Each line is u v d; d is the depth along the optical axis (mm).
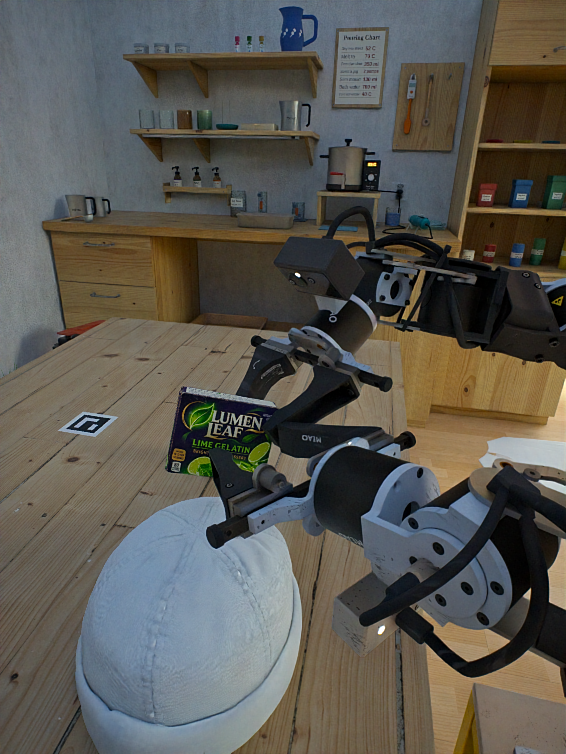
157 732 325
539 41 1753
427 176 2372
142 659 329
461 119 2251
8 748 358
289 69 2306
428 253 458
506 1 1727
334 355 420
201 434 411
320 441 378
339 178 2203
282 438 401
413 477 264
